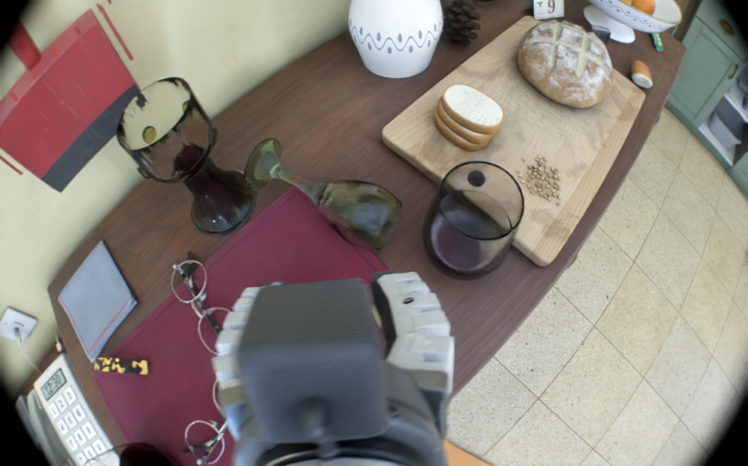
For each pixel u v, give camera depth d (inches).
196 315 15.10
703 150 56.45
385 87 19.93
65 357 16.38
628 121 17.51
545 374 43.20
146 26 13.06
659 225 50.48
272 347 2.02
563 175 16.23
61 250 16.44
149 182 18.41
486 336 14.28
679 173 54.40
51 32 9.06
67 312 14.95
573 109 17.89
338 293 2.65
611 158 16.51
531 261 15.45
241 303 5.53
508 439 39.96
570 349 44.22
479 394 43.00
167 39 14.51
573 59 15.79
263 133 19.11
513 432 40.31
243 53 18.79
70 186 14.91
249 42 18.52
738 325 40.45
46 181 11.34
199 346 14.50
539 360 44.10
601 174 16.15
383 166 17.79
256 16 17.51
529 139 17.14
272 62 20.87
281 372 2.00
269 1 17.32
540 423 40.38
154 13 12.90
